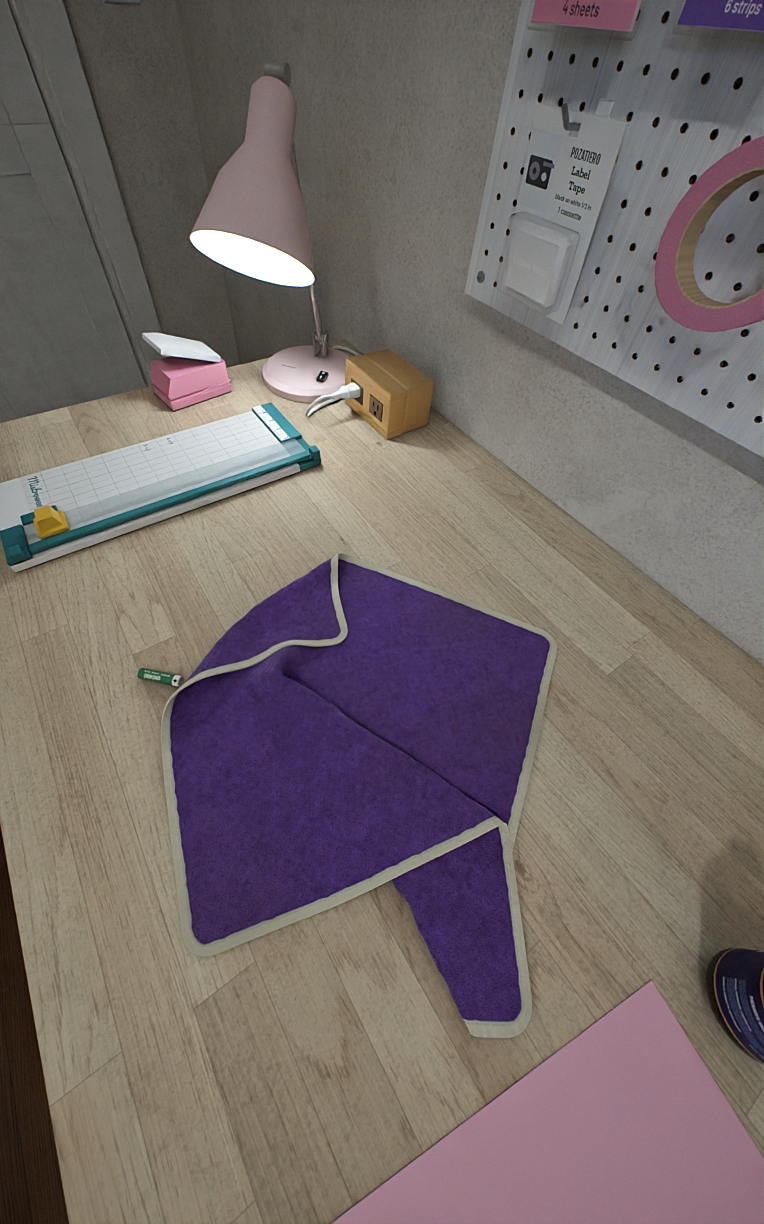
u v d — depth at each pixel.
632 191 0.391
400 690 0.445
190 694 0.429
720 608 0.502
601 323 0.459
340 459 0.665
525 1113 0.279
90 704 0.422
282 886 0.342
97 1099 0.274
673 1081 0.291
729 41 0.310
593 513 0.589
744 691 0.467
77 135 0.943
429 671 0.459
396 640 0.479
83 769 0.388
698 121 0.339
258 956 0.319
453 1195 0.259
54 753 0.394
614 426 0.516
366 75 0.597
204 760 0.395
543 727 0.432
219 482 0.589
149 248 1.150
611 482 0.549
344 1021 0.301
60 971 0.308
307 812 0.374
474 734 0.422
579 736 0.429
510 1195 0.260
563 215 0.420
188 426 0.695
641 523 0.538
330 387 0.746
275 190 0.481
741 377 0.382
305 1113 0.275
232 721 0.417
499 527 0.596
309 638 0.470
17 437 0.657
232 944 0.320
